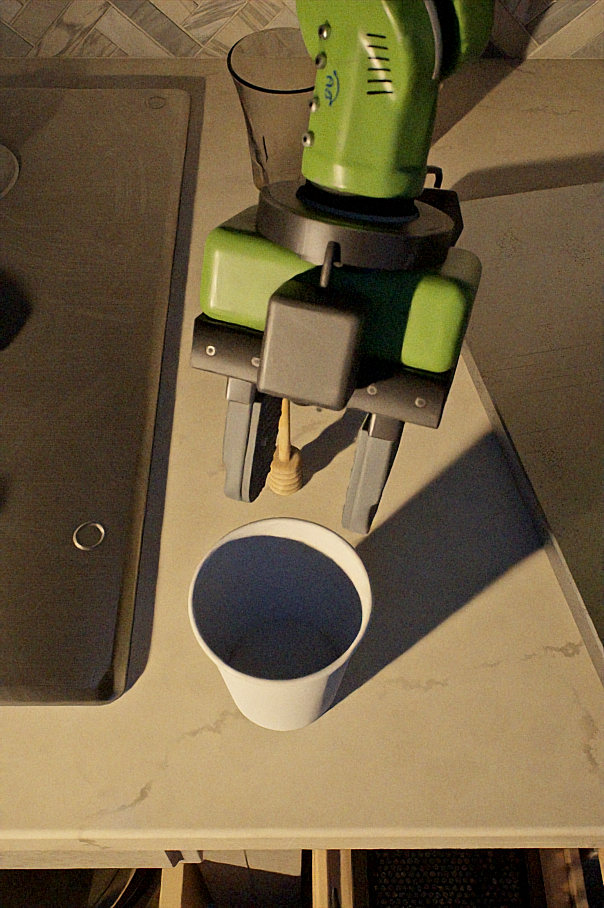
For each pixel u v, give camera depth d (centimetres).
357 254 29.1
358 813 42.1
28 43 77.4
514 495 52.4
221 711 44.9
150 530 50.9
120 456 52.9
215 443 54.5
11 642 46.1
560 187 65.7
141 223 64.9
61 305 60.1
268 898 78.0
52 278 61.6
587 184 66.0
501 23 76.2
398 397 31.7
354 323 28.6
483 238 62.5
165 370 57.8
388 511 51.7
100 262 62.5
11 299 60.4
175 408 56.0
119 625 46.7
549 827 41.8
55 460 52.7
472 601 48.4
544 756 43.6
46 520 50.3
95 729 44.3
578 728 44.4
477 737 44.2
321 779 43.0
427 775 43.1
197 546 50.3
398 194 29.8
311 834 41.7
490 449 54.3
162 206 66.0
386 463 33.7
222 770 43.2
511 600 48.5
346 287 30.3
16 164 68.6
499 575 49.3
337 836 41.7
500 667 46.3
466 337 57.1
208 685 45.6
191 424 55.3
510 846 43.5
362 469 34.0
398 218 30.2
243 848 43.5
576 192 65.4
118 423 54.3
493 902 64.2
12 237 64.0
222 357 32.8
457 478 53.1
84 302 60.3
